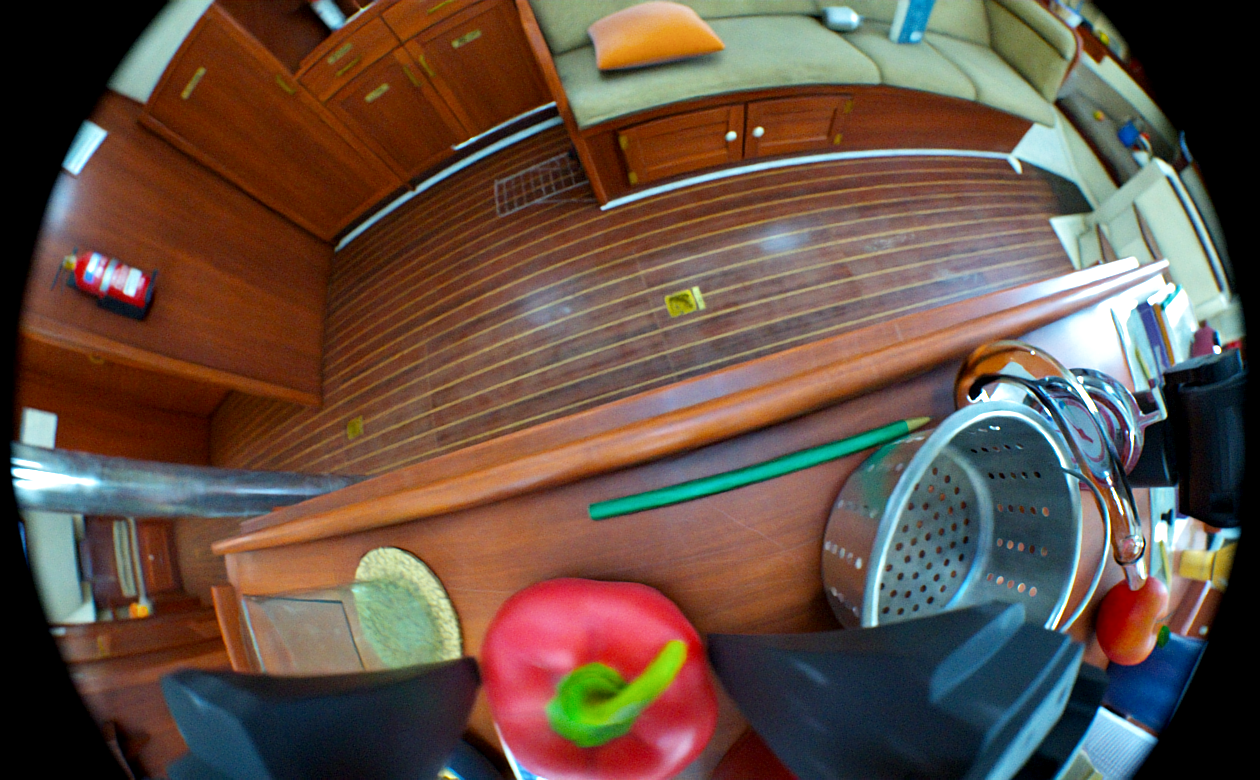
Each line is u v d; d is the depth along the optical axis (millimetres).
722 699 130
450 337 1064
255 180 722
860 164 902
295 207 967
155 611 868
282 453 1199
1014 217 752
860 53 530
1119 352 96
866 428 137
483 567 160
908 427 128
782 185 939
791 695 55
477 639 155
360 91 680
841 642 50
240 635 193
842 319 851
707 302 925
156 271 364
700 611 139
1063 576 60
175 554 1585
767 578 136
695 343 915
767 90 648
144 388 828
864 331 160
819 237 894
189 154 396
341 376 1158
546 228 1061
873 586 77
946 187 828
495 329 1033
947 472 125
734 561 140
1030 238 728
